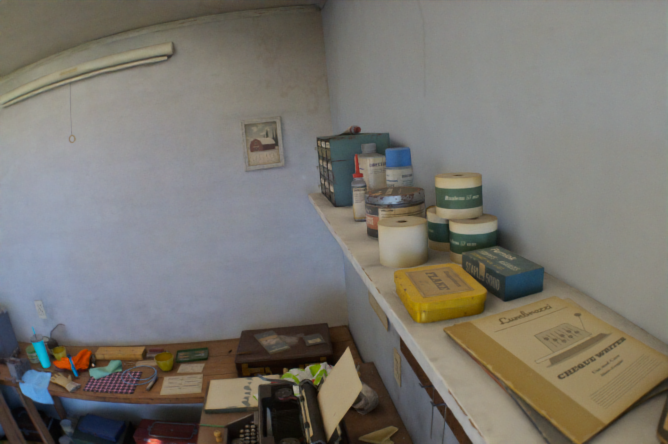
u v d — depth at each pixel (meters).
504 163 0.608
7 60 1.555
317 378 1.576
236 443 1.148
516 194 0.585
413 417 1.228
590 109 0.388
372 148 1.004
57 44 1.720
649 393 0.205
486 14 0.572
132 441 2.111
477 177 0.600
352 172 1.091
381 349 1.611
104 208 2.109
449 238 0.614
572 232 0.457
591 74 0.370
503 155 0.608
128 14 1.660
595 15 0.325
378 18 1.131
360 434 1.312
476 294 0.424
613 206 0.372
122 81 2.003
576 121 0.420
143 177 2.112
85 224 2.107
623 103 0.325
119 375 1.905
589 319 0.350
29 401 1.759
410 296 0.441
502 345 0.343
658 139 0.277
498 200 0.641
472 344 0.354
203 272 2.244
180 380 1.890
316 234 2.288
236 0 1.814
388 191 0.777
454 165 0.794
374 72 1.262
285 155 2.193
